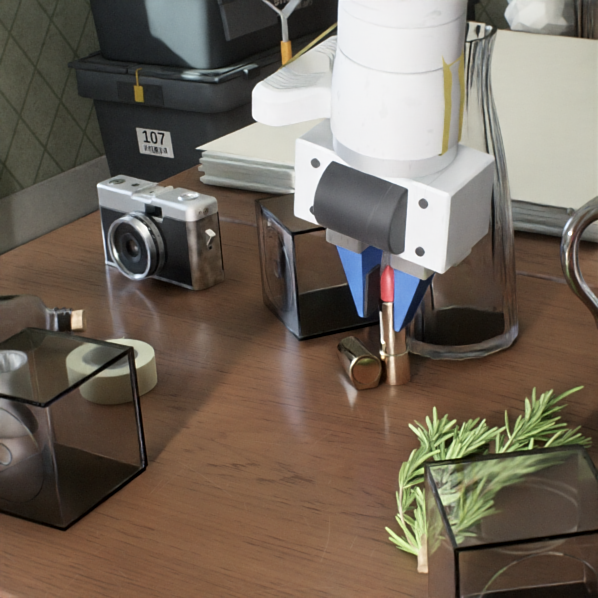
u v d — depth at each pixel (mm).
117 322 1106
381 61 831
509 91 1492
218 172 1366
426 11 813
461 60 851
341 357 994
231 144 1389
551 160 1284
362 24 826
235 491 870
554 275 1127
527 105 1443
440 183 867
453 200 863
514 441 875
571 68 1560
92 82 3170
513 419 925
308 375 1003
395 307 945
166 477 891
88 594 781
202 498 865
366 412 948
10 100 3458
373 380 976
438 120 853
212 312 1110
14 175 3509
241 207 1316
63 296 1159
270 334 1067
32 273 1209
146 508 859
